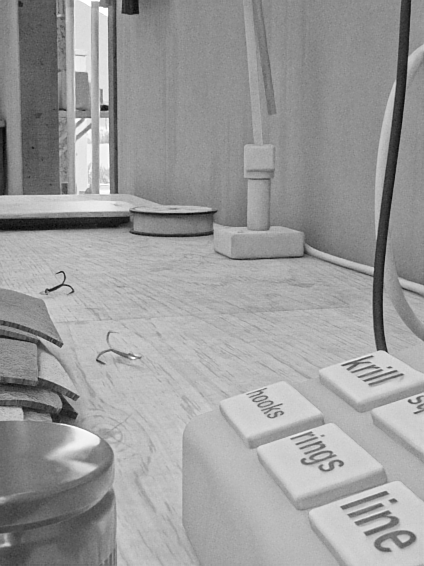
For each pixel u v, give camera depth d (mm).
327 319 507
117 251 771
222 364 410
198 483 217
